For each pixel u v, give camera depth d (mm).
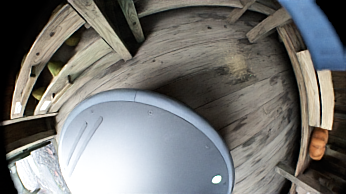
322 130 222
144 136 170
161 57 396
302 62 219
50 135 296
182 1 218
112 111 158
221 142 191
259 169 543
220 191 206
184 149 181
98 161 164
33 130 180
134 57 382
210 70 426
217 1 228
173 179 186
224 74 436
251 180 547
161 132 172
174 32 385
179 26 383
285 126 536
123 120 162
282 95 501
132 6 166
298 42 235
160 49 391
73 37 175
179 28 385
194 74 430
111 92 158
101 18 121
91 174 165
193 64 415
